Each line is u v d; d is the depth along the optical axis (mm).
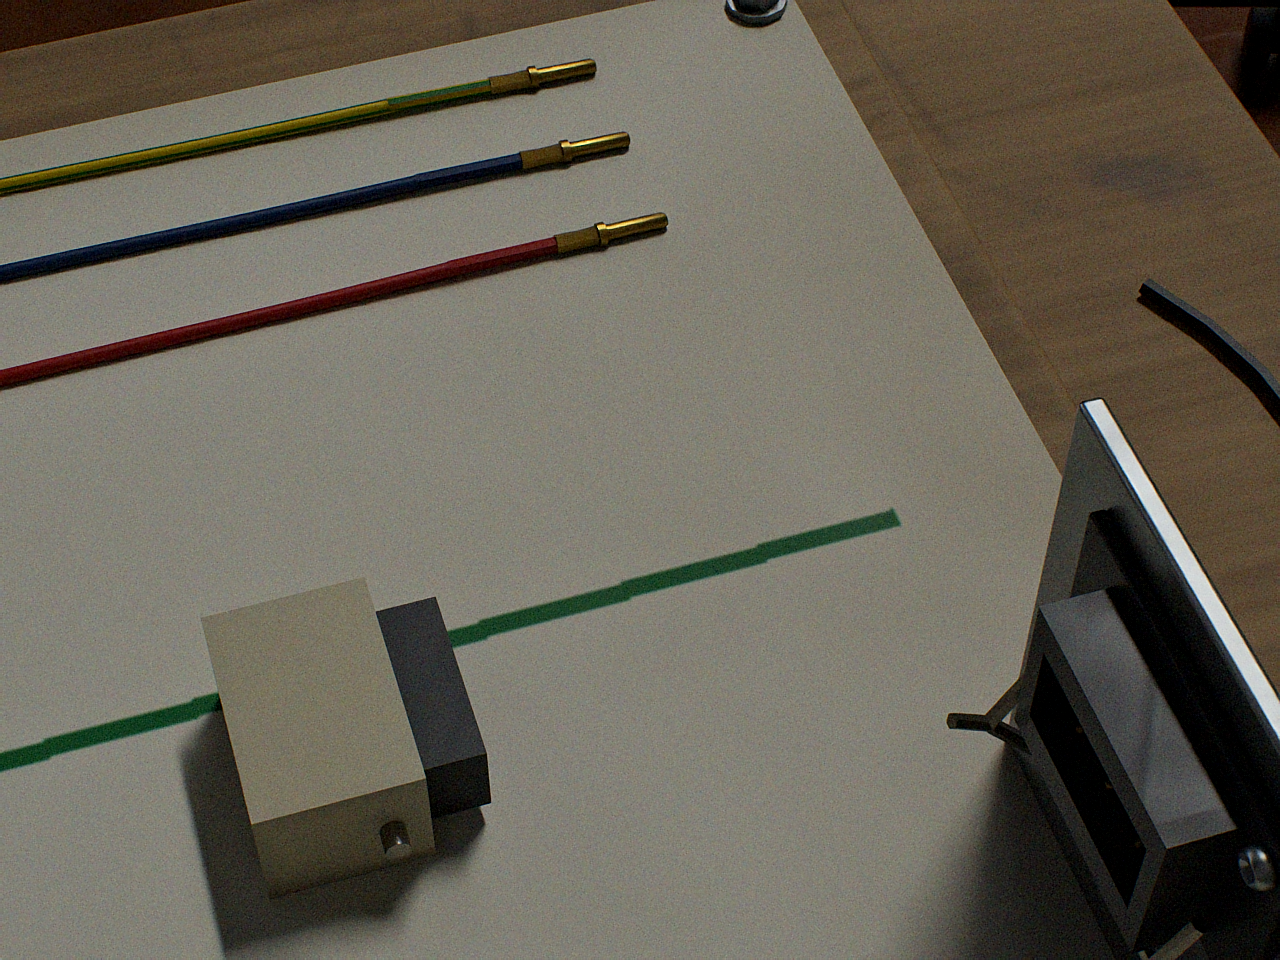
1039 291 455
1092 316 451
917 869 356
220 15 514
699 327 427
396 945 350
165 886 358
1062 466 404
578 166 454
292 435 413
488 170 451
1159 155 478
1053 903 351
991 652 380
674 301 431
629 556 394
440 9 513
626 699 376
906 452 407
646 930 350
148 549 398
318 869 353
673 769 368
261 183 454
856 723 372
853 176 450
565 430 412
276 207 446
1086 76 493
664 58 473
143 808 366
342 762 345
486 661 382
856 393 416
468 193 450
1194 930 291
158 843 362
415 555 396
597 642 384
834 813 362
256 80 473
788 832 360
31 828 365
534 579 392
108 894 357
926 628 383
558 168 454
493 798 366
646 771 368
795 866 356
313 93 470
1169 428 432
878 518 398
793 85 467
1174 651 293
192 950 351
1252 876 279
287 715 351
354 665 356
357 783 343
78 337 430
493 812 364
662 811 363
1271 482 424
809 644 382
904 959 346
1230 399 436
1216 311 450
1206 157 477
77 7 1761
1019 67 496
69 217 450
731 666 380
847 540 395
